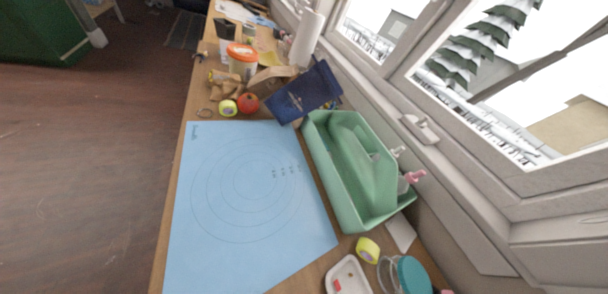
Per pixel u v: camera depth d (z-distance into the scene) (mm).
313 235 306
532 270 245
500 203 345
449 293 270
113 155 862
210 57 598
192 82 468
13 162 689
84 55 1230
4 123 765
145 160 907
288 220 307
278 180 358
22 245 557
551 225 264
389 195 344
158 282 196
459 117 437
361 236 344
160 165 920
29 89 913
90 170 780
